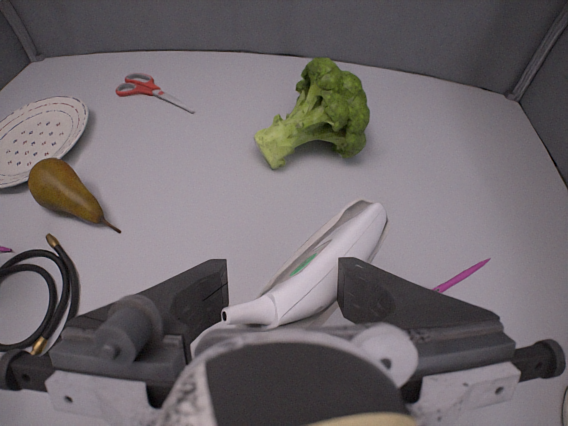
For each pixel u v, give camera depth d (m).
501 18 0.531
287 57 0.671
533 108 0.616
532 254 0.417
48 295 0.334
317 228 0.418
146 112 0.535
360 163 0.493
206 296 0.138
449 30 0.582
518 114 0.638
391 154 0.510
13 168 0.437
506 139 0.572
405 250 0.408
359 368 0.054
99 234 0.389
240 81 0.603
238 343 0.059
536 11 0.503
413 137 0.541
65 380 0.070
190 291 0.127
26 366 0.074
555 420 0.283
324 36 0.633
